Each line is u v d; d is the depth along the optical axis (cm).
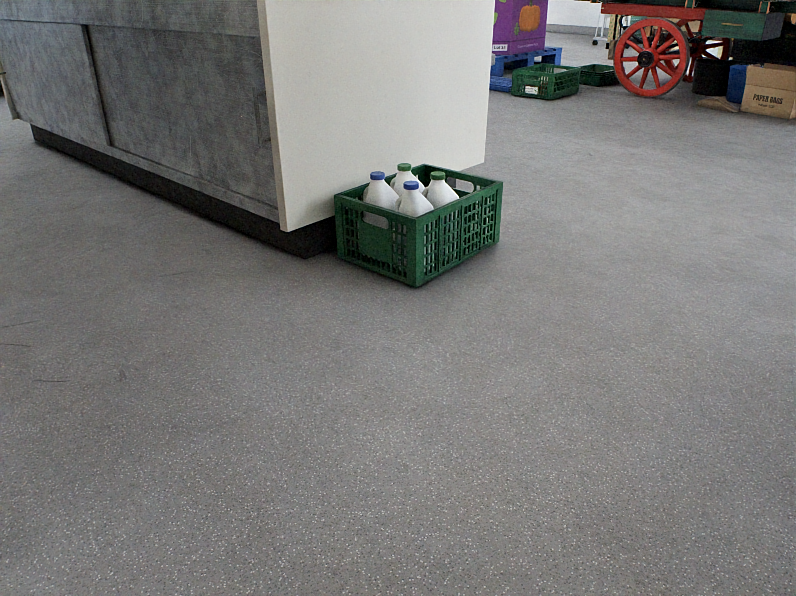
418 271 160.6
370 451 108.7
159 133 206.5
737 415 115.9
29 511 96.0
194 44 172.2
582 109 367.8
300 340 141.3
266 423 115.6
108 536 91.9
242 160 176.4
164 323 148.4
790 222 204.5
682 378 126.8
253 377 128.6
